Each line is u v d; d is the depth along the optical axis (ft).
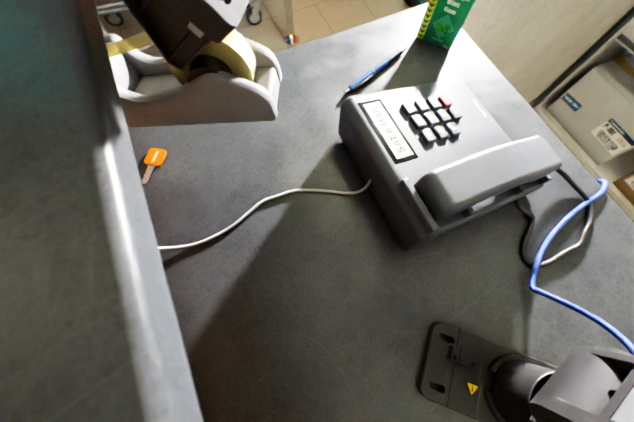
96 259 0.290
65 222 0.304
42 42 0.397
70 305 0.275
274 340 0.961
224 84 0.674
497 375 0.863
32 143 0.339
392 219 1.026
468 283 1.028
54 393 0.249
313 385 0.915
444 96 1.144
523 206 1.133
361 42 1.449
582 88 3.652
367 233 1.093
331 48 1.434
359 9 5.612
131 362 0.258
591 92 3.578
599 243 1.080
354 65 1.395
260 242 1.081
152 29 0.580
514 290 1.019
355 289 1.020
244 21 5.490
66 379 0.253
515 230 1.098
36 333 0.266
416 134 1.027
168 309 0.323
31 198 0.314
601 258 1.060
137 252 0.311
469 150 1.058
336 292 1.016
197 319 0.984
